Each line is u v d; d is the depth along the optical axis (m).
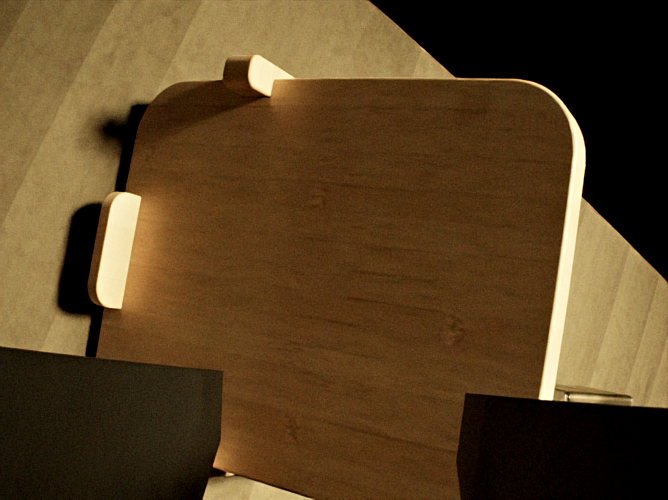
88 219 0.227
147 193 0.223
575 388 0.332
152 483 0.078
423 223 0.179
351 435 0.180
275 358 0.193
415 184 0.182
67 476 0.059
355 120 0.193
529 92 0.171
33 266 0.217
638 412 0.055
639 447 0.054
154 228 0.220
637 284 0.385
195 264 0.210
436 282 0.176
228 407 0.198
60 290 0.222
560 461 0.068
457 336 0.171
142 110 0.235
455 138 0.179
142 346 0.215
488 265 0.170
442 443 0.169
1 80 0.210
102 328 0.224
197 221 0.212
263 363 0.195
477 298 0.170
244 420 0.195
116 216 0.217
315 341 0.188
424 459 0.170
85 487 0.063
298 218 0.196
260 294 0.198
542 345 0.161
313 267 0.192
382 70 0.288
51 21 0.218
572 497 0.064
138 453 0.073
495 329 0.167
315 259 0.192
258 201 0.203
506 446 0.082
